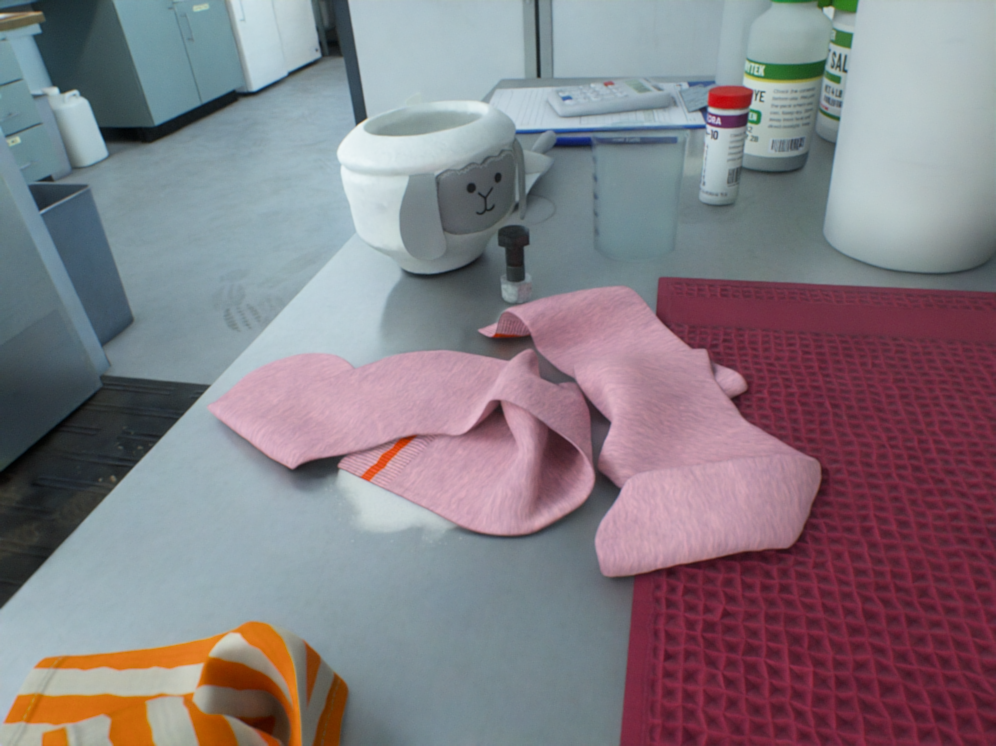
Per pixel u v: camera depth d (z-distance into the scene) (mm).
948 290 477
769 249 552
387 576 308
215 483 365
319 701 249
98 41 3829
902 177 473
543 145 737
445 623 286
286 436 374
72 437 1812
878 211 495
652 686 255
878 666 256
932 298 470
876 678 253
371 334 481
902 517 314
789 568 295
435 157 468
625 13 1180
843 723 240
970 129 439
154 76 4016
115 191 3440
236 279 2532
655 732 242
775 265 529
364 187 480
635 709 249
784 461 325
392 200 479
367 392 419
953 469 337
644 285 516
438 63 1295
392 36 1286
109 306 2194
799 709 245
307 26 5692
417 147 468
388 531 330
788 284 497
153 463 382
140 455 1735
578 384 396
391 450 374
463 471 357
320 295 534
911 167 466
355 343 473
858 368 409
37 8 3799
